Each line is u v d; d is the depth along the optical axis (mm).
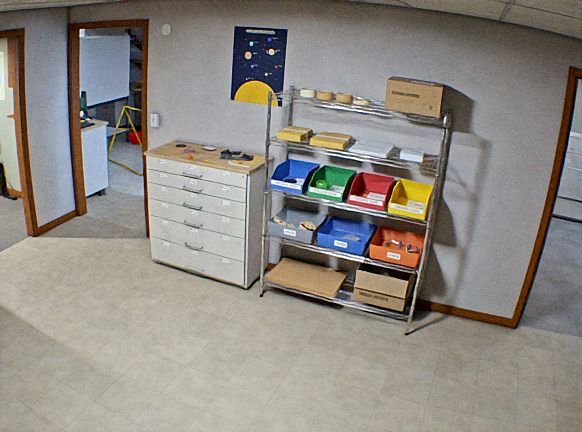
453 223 3507
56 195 4679
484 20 2932
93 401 2577
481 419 2640
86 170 5235
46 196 4540
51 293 3589
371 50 3311
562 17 1625
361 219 3782
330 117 3600
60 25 4146
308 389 2897
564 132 2954
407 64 3249
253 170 3562
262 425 2580
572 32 2315
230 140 3986
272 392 2851
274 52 3585
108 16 4037
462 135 3269
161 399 2689
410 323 3448
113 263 4157
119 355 3018
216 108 3936
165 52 3939
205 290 3893
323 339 3398
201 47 3798
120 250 4396
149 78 4087
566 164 5665
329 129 3635
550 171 3093
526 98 3001
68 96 4523
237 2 3550
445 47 3105
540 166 3113
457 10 2643
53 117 4404
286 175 3775
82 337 3135
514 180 3222
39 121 4233
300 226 3803
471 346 3357
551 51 2817
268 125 3341
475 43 3014
